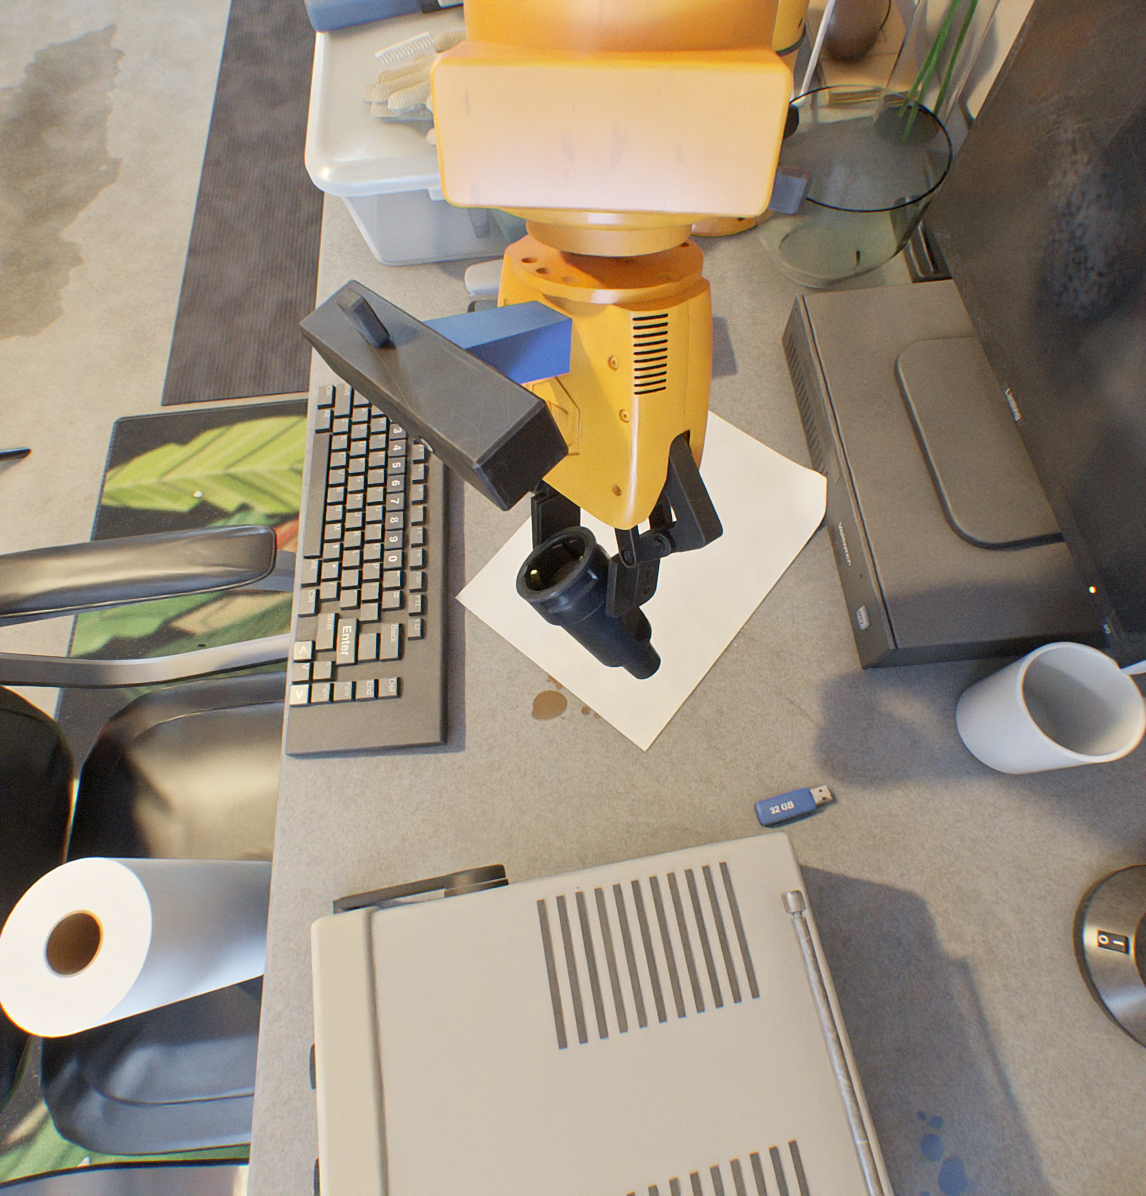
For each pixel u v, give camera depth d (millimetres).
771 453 643
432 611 585
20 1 2313
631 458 274
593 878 388
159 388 1664
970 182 538
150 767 854
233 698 911
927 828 517
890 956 488
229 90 2061
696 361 265
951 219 568
